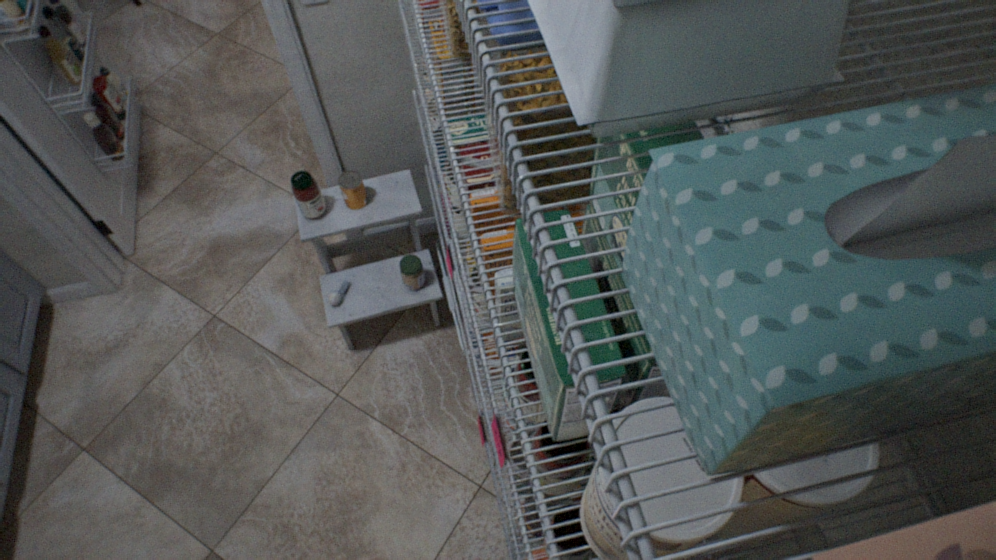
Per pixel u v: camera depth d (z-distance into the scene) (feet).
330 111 6.827
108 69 9.248
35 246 7.458
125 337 8.044
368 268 7.609
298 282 8.469
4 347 6.988
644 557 0.898
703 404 0.878
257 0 11.698
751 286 0.766
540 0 1.379
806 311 0.748
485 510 6.920
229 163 9.589
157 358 7.889
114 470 7.160
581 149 1.293
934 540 0.614
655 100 1.202
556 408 1.996
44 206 7.048
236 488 7.051
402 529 6.819
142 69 10.709
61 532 6.813
